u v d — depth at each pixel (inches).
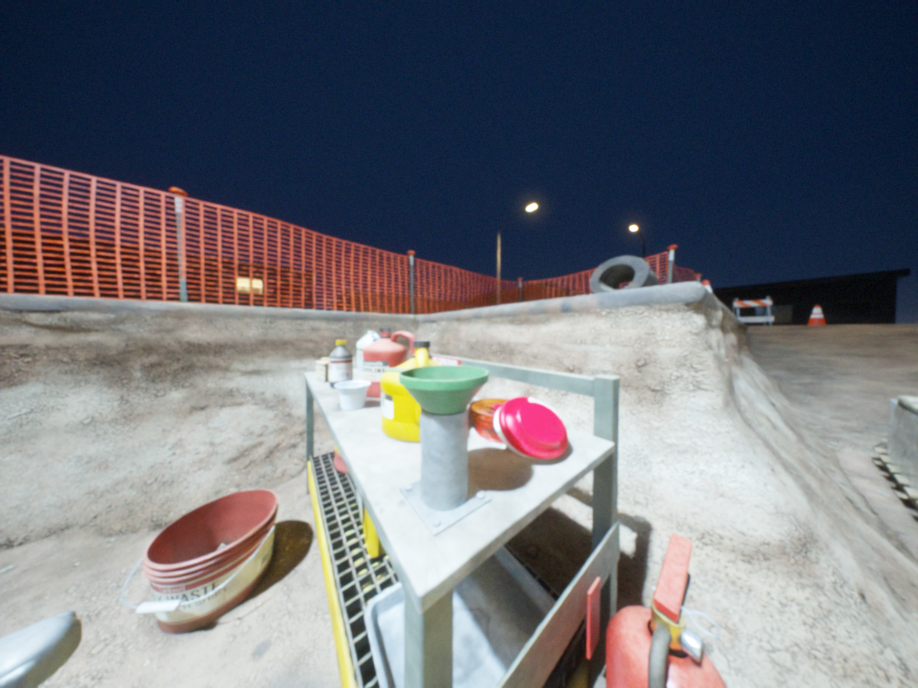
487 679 15.85
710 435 28.09
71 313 45.89
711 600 21.43
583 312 42.24
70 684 20.81
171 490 41.18
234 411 55.81
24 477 38.61
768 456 30.60
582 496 32.17
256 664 22.07
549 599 19.56
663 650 10.55
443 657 7.73
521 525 10.00
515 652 17.19
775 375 114.98
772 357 133.35
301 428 61.51
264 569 29.85
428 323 86.64
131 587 28.74
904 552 31.18
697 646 10.72
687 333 30.80
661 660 10.31
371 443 16.57
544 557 30.09
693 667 10.98
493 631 18.40
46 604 26.93
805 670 17.52
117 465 43.63
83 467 41.70
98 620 25.43
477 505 10.47
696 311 31.56
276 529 37.24
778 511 22.96
